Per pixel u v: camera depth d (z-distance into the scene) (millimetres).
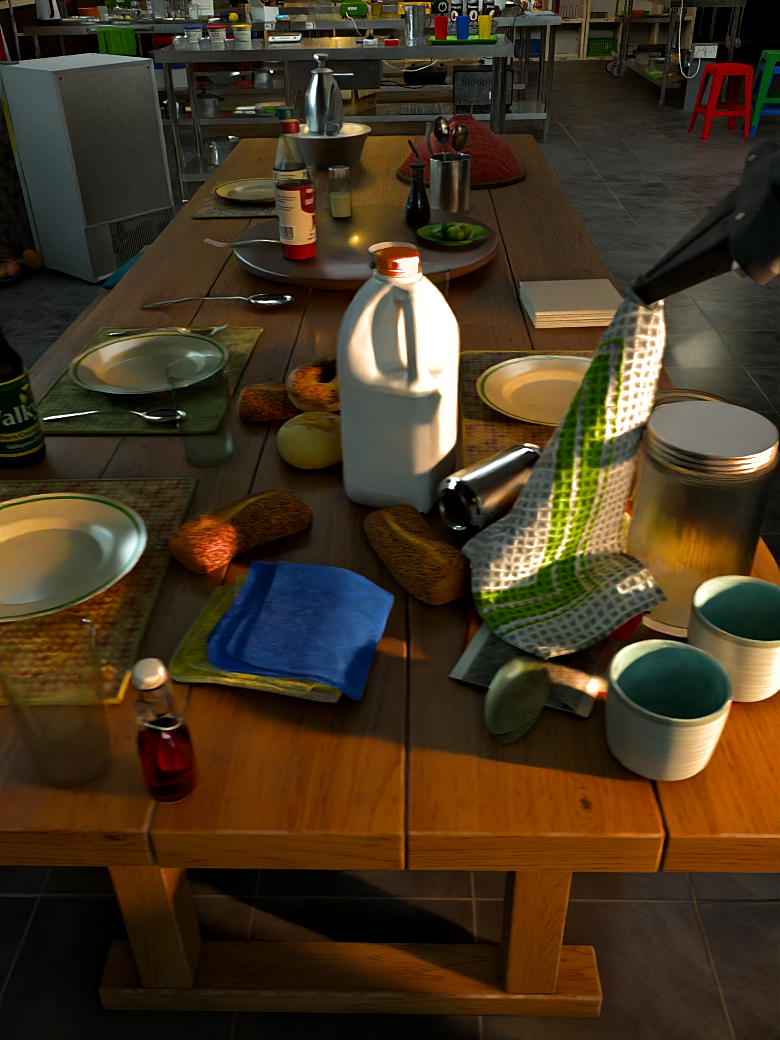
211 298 1515
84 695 739
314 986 1254
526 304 1478
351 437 936
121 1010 1281
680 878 1442
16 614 804
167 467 1065
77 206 3801
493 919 1388
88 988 1309
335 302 1535
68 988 1309
